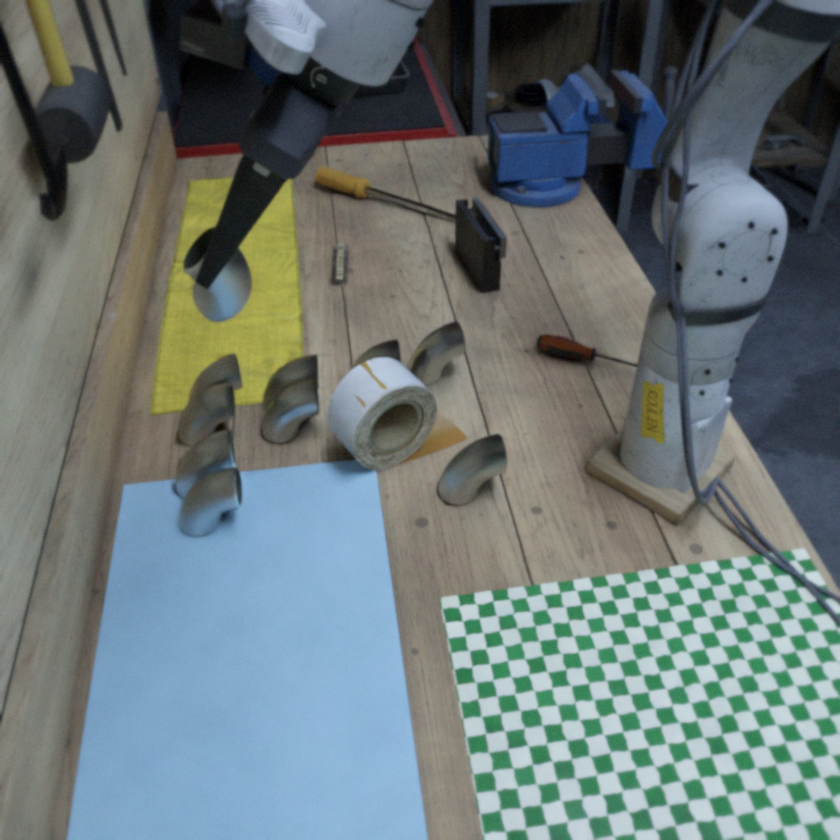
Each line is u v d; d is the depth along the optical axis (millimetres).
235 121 1653
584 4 2921
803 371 2468
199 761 671
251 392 1021
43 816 617
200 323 1132
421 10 471
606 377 1037
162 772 664
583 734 688
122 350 1008
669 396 792
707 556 826
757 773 659
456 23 2888
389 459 915
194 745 681
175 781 658
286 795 649
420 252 1265
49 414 727
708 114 667
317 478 908
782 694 711
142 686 722
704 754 672
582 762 670
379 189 1422
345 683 723
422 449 944
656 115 1319
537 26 2951
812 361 2503
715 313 714
